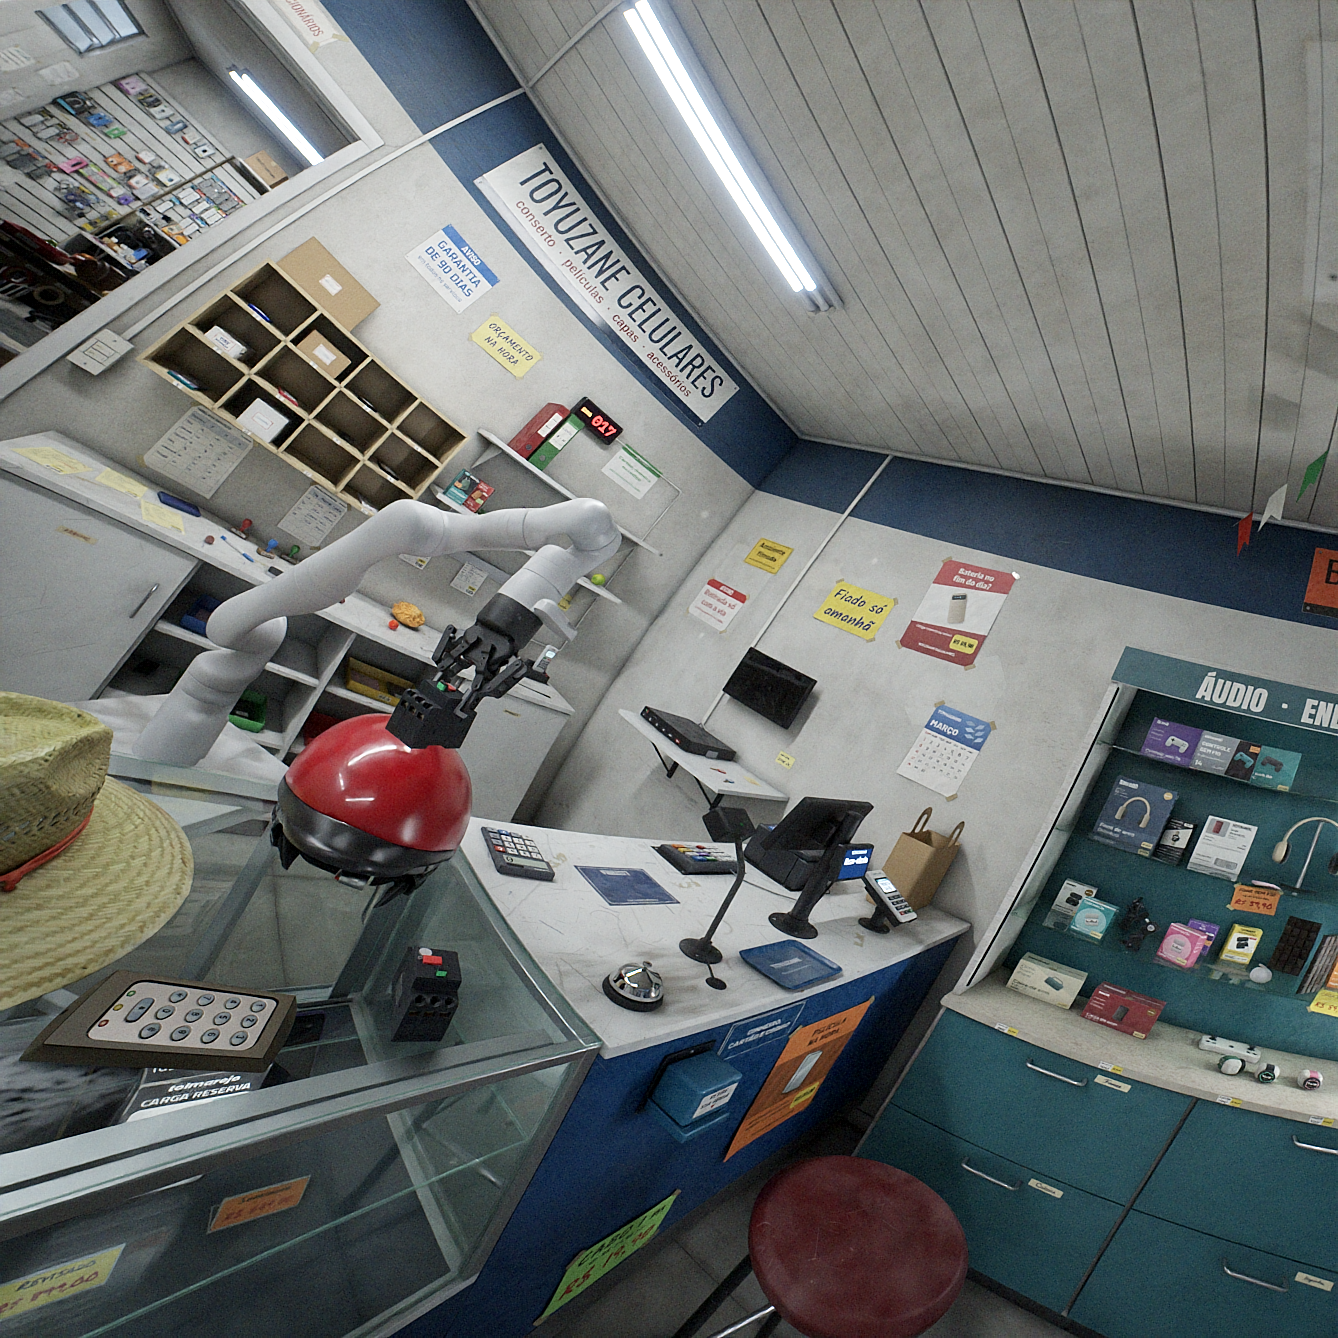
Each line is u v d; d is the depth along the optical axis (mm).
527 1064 189
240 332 579
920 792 1507
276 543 700
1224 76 748
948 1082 665
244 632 313
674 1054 339
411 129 810
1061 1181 466
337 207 718
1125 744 1502
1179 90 799
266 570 636
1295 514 1848
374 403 997
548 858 571
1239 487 1831
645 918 571
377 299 929
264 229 559
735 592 2186
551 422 1470
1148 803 1271
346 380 811
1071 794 1216
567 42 891
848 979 687
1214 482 1859
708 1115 298
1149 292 1258
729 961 569
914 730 1654
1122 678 1326
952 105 955
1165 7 662
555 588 535
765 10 797
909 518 2273
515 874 469
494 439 1289
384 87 675
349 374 871
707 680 1908
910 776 1543
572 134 1253
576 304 1586
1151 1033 842
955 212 1223
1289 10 601
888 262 1454
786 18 813
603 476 1858
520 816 1471
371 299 829
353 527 978
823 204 1316
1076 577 1936
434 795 332
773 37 863
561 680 1736
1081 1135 548
